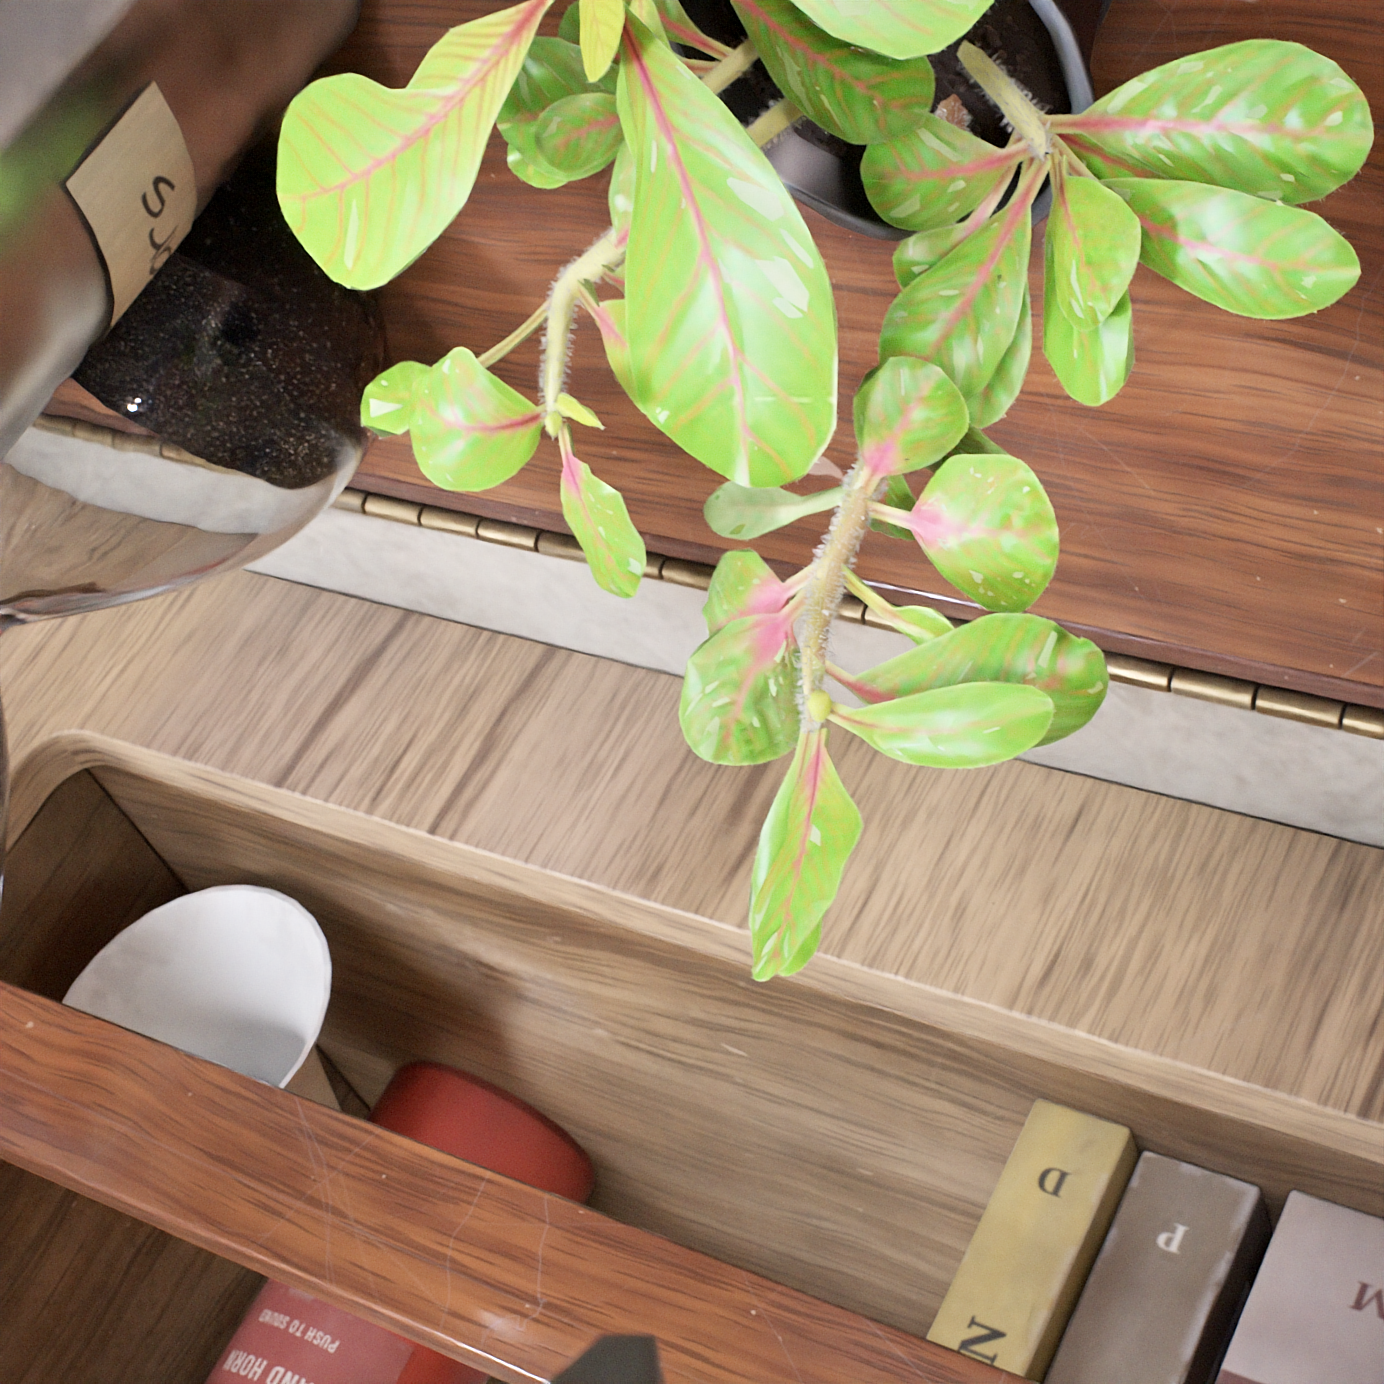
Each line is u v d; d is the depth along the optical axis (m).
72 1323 0.616
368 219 0.301
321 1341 0.593
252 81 0.358
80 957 0.590
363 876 0.546
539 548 0.491
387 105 0.291
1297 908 0.433
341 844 0.536
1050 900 0.450
